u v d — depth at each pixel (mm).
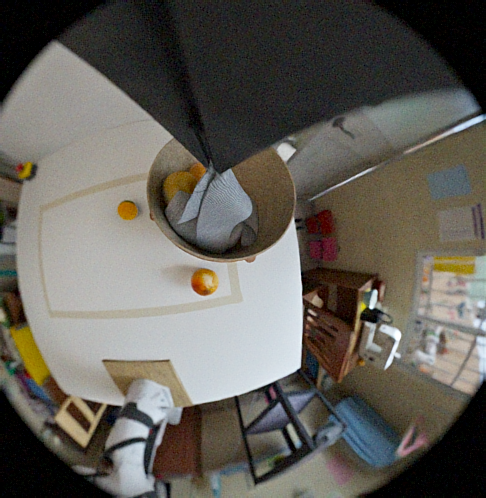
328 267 1293
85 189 228
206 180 78
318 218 1177
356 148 443
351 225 947
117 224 267
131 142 273
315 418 657
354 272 930
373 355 480
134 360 250
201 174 210
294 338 405
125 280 269
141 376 238
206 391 304
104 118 195
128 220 256
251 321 361
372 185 669
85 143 212
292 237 412
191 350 306
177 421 547
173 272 309
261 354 366
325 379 872
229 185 88
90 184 234
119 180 267
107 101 151
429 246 328
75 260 216
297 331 409
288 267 403
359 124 286
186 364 297
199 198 98
